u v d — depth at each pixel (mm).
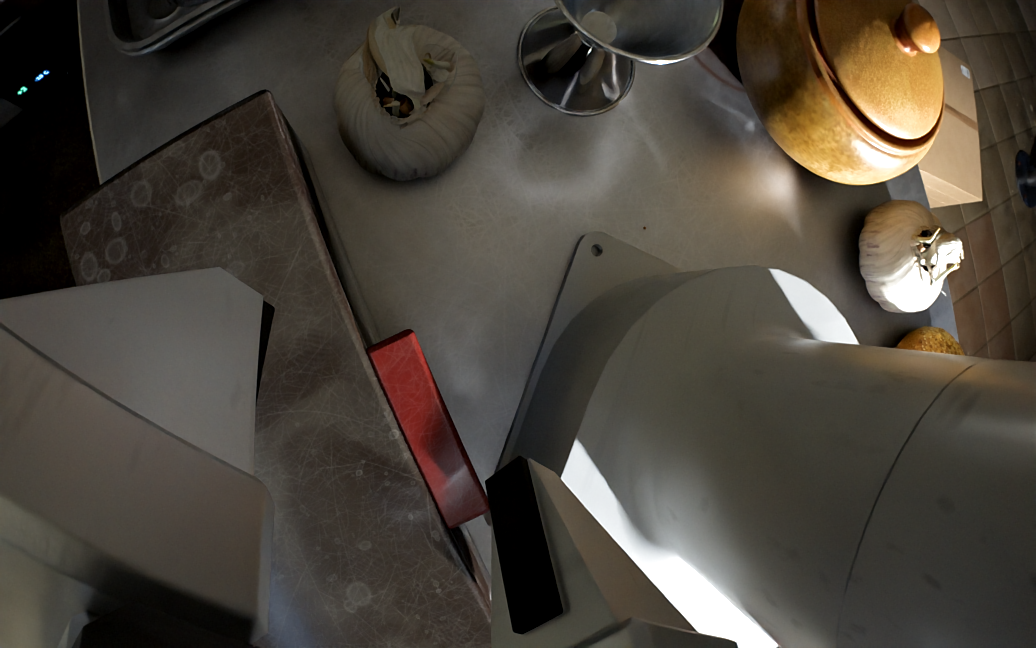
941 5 1460
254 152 158
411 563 173
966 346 1508
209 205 156
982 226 1511
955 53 1474
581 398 183
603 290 247
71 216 145
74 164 1001
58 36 774
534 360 249
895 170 218
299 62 222
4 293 971
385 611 172
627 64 238
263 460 163
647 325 178
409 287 237
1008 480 59
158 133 211
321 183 228
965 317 1501
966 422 74
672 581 184
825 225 275
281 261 161
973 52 1499
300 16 221
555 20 224
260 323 55
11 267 973
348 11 225
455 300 241
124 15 191
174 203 153
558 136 246
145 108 209
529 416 237
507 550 77
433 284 239
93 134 204
